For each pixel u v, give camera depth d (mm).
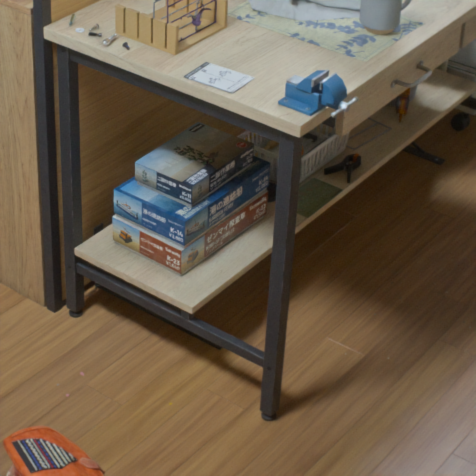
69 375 2630
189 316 2547
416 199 3227
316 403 2558
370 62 2326
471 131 3534
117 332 2757
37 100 2546
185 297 2546
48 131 2571
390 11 2387
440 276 2938
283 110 2164
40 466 1909
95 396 2574
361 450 2436
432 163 3382
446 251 3026
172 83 2277
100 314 2811
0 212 2791
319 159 3006
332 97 2118
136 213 2621
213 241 2655
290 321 2793
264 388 2475
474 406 2543
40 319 2793
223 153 2657
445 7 2548
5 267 2867
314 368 2654
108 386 2602
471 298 2863
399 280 2925
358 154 2998
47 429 2018
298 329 2769
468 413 2525
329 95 2121
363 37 2416
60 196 2682
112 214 2861
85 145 2690
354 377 2628
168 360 2676
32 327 2768
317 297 2869
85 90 2624
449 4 2561
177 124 2946
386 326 2776
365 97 2321
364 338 2740
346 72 2290
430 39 2431
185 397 2574
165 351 2702
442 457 2415
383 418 2516
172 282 2590
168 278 2602
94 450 2436
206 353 2697
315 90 2153
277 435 2476
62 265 2774
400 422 2505
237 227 2714
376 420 2511
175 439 2465
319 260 2995
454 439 2459
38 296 2828
